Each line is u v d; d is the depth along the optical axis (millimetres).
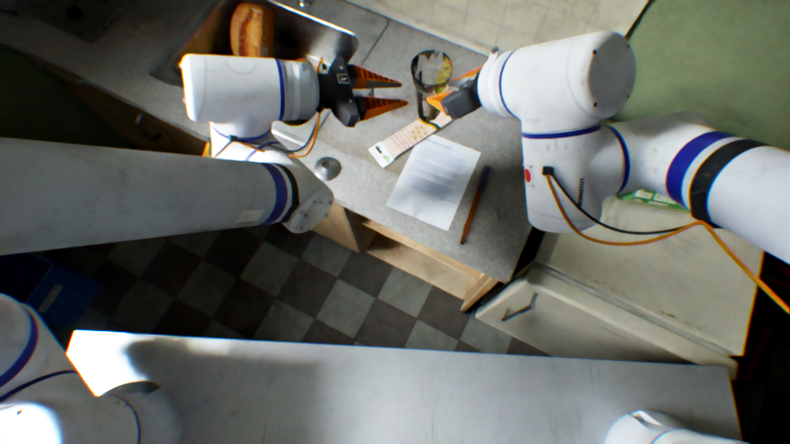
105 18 1238
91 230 377
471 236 1010
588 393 853
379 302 1844
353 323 1812
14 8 1269
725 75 951
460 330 1801
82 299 1787
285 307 1837
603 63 464
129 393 792
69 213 352
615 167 537
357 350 884
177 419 820
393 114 1132
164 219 442
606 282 1030
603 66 465
